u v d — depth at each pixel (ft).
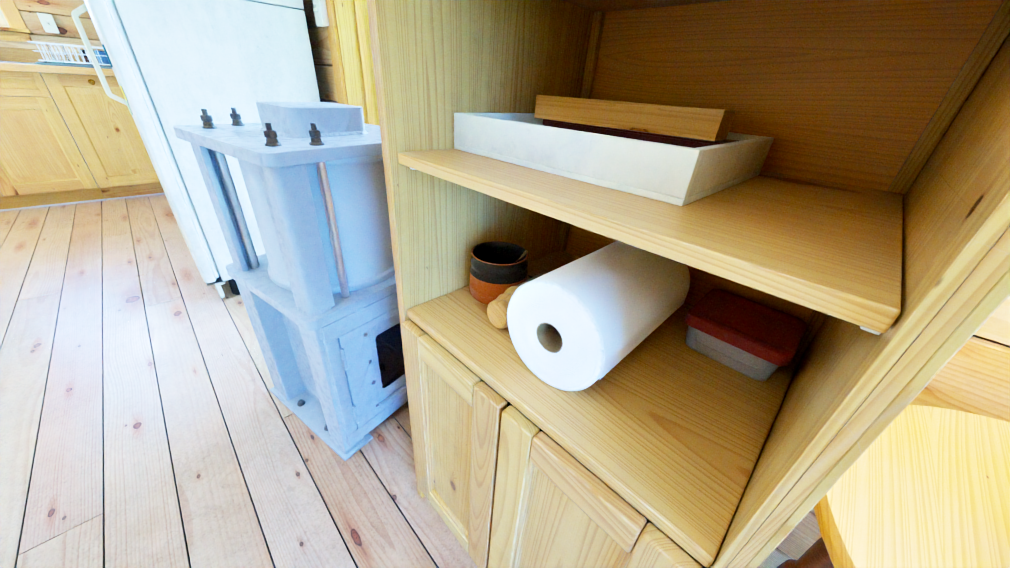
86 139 8.349
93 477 3.061
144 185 9.478
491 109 1.932
